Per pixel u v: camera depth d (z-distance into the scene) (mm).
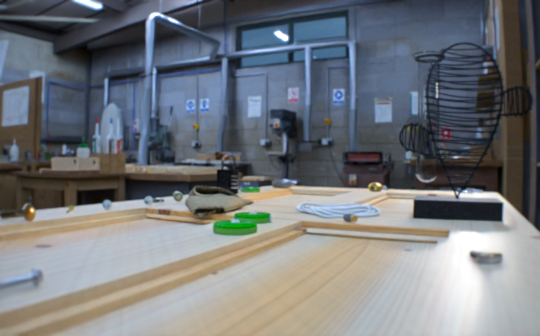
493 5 2840
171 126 6847
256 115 6126
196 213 611
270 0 6003
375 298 281
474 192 1033
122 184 2419
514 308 205
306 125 5531
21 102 3053
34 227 492
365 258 404
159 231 547
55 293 226
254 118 6146
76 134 7692
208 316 246
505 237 415
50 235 487
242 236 436
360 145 5450
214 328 227
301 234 527
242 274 344
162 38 6930
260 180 5681
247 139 6204
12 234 451
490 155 2623
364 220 561
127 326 224
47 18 6241
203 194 785
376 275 341
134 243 384
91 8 6448
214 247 377
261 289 303
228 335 218
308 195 1185
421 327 209
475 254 323
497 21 2646
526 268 286
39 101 2938
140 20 6029
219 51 6409
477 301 220
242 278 332
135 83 7215
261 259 400
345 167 5095
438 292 240
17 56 6437
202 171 2458
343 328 229
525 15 4488
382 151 5321
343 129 5550
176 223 622
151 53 4611
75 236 488
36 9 6159
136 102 7205
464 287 248
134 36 7232
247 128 6201
